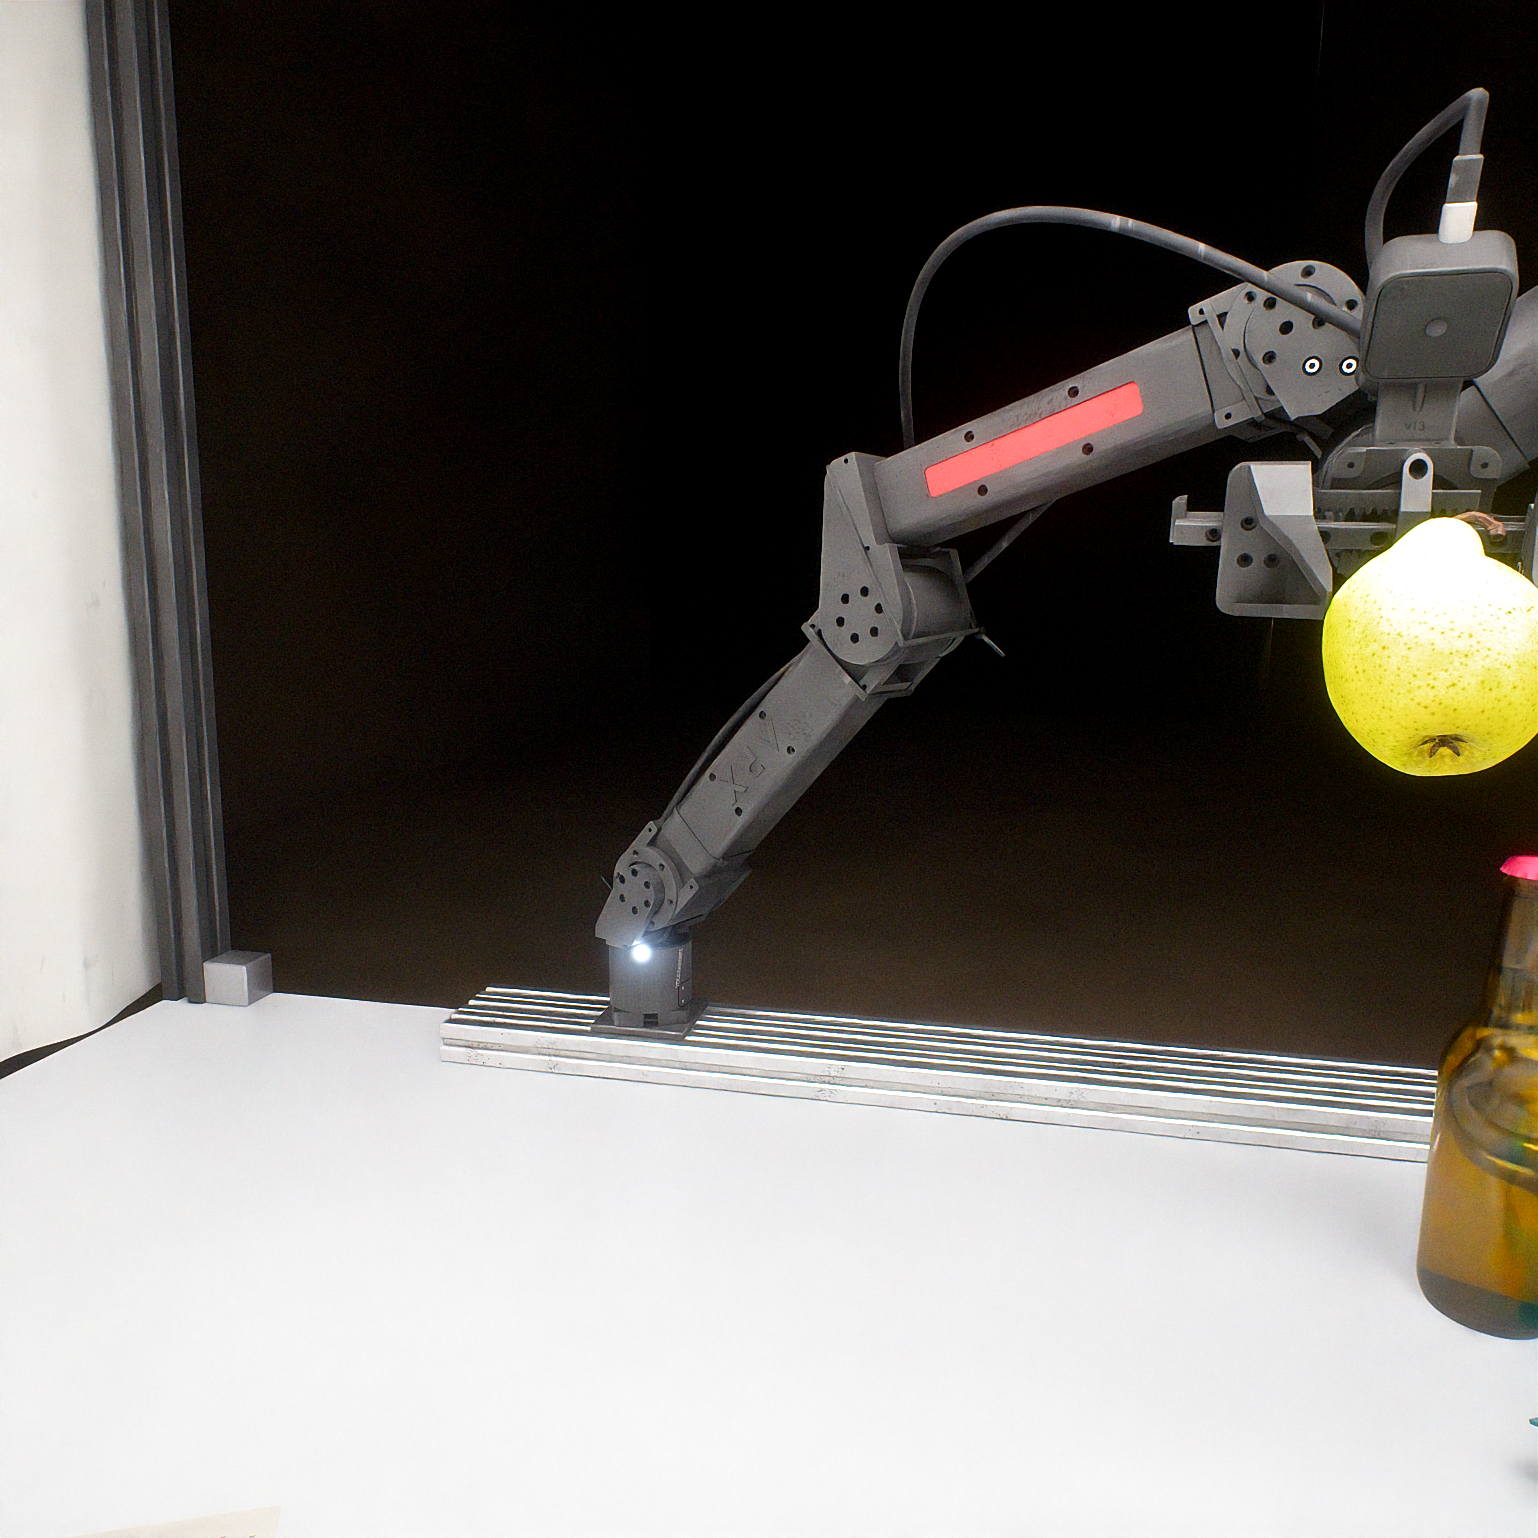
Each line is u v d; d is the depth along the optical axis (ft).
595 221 29.735
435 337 21.720
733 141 33.190
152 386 2.827
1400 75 23.461
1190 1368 1.680
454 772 21.959
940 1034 2.681
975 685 34.229
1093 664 33.446
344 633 19.129
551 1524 1.386
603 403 30.923
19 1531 1.366
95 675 2.871
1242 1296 1.854
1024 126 31.574
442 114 21.609
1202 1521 1.403
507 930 11.891
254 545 16.721
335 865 14.559
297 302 17.474
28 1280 1.857
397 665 20.871
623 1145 2.332
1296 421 1.666
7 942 2.703
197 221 15.260
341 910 12.548
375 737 20.235
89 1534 1.361
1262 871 14.846
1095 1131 2.418
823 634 2.162
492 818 17.638
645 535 35.088
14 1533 1.363
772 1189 2.168
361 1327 1.750
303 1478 1.453
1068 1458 1.502
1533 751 16.400
